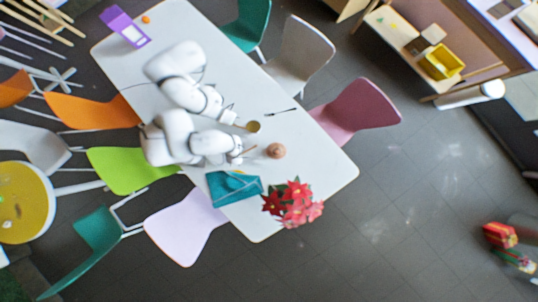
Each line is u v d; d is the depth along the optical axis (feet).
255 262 4.591
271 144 2.132
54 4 4.446
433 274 4.531
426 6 3.815
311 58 2.786
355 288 4.525
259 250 4.613
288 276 4.561
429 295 4.490
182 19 2.445
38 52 5.004
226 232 4.647
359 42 4.965
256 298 4.520
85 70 4.949
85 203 4.697
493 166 4.722
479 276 4.512
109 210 3.209
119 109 3.363
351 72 4.905
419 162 4.741
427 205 4.663
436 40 3.604
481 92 3.539
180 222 2.690
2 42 5.042
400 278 4.533
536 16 2.312
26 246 4.563
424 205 4.664
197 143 1.027
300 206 1.403
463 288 4.493
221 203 2.259
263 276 4.563
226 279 4.560
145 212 4.682
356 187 4.709
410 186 4.701
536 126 3.820
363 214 4.661
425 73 4.158
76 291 4.526
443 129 4.797
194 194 3.243
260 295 4.526
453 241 4.589
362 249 4.599
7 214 2.271
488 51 3.503
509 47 2.448
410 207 4.664
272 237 4.635
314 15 5.024
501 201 4.653
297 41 2.679
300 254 4.601
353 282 4.537
